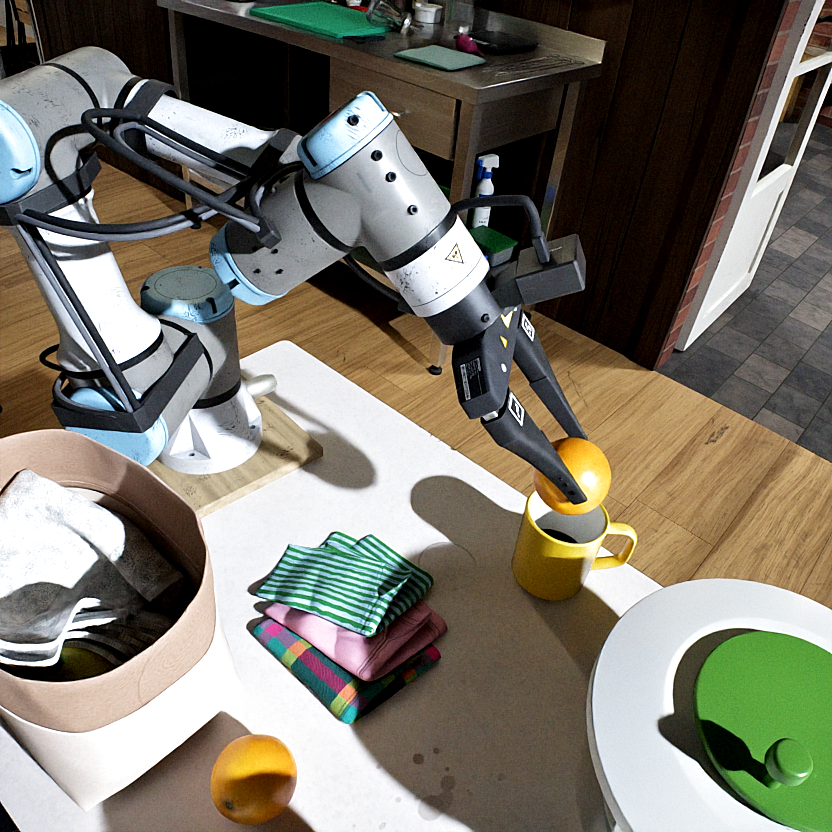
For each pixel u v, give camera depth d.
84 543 0.586
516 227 2.488
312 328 2.372
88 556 0.584
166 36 2.580
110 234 0.452
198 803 0.534
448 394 2.163
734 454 2.068
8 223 0.474
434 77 1.698
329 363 2.229
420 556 0.740
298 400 0.919
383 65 1.786
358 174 0.423
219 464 0.779
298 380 0.952
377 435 0.881
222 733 0.580
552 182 2.214
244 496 0.782
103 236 0.450
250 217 0.447
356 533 0.756
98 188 3.067
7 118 0.443
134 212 2.912
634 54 1.940
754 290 2.892
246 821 0.493
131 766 0.489
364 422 0.897
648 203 2.119
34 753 0.495
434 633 0.661
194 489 0.763
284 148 0.534
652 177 2.073
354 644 0.632
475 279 0.467
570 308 2.486
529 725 0.610
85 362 0.565
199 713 0.518
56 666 0.463
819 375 2.445
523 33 2.100
